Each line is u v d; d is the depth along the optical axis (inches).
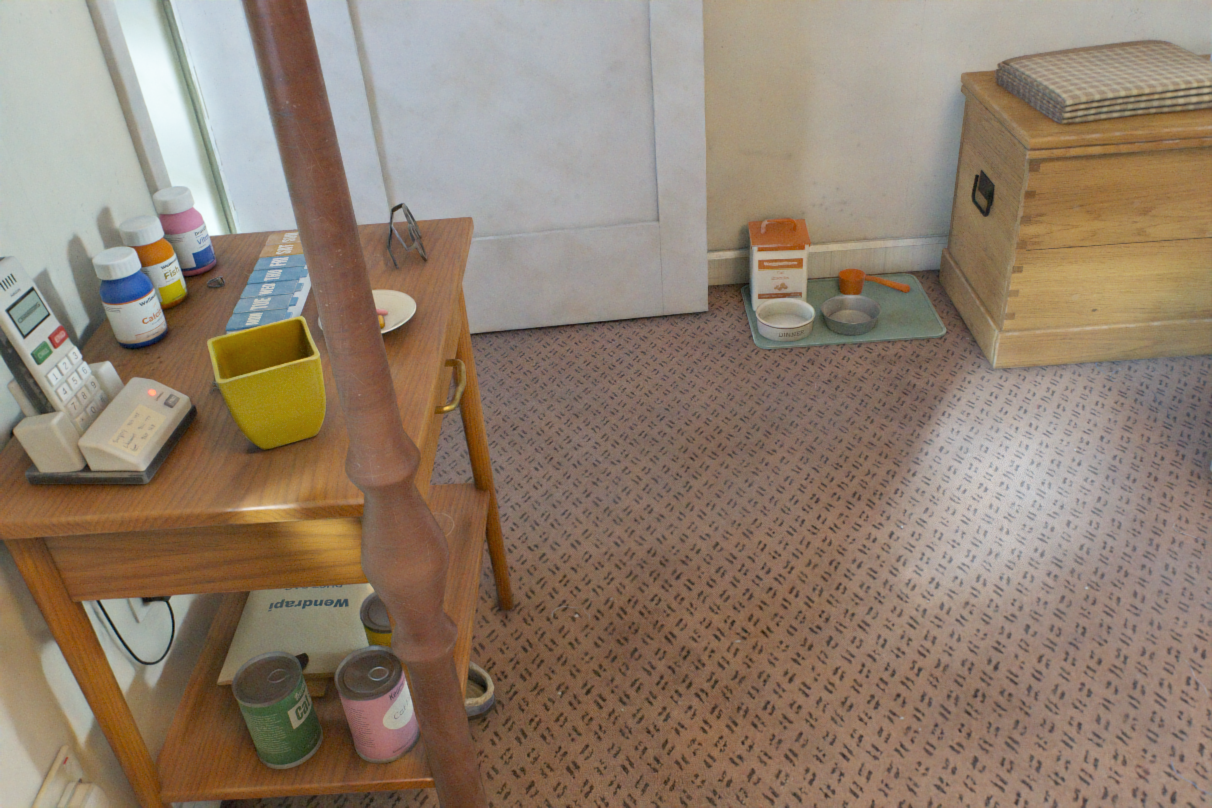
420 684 30.28
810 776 54.54
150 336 43.82
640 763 55.96
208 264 49.63
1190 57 79.97
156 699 50.61
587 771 55.79
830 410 81.89
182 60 88.50
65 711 42.68
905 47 88.93
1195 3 87.22
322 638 50.76
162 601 51.92
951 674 59.43
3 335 34.14
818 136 93.18
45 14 44.72
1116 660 59.41
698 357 89.86
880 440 78.19
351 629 51.14
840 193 96.22
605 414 83.67
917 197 96.53
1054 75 78.35
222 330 44.79
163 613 51.95
